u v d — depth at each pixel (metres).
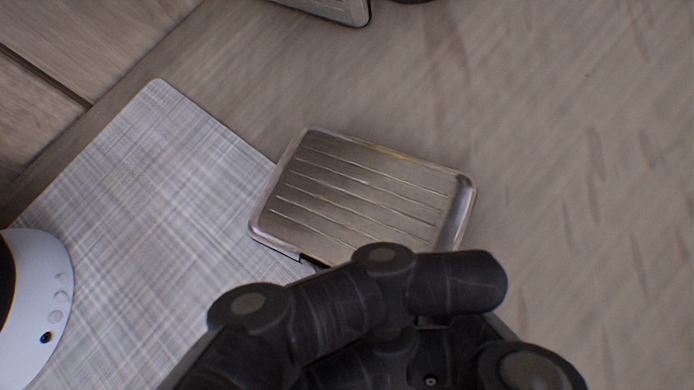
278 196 0.200
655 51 0.201
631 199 0.177
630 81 0.198
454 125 0.214
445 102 0.221
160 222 0.237
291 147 0.212
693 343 0.152
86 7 0.263
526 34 0.225
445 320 0.100
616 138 0.189
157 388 0.060
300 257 0.185
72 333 0.223
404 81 0.234
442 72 0.229
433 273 0.085
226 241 0.220
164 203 0.242
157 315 0.213
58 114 0.291
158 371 0.201
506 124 0.206
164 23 0.309
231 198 0.231
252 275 0.208
